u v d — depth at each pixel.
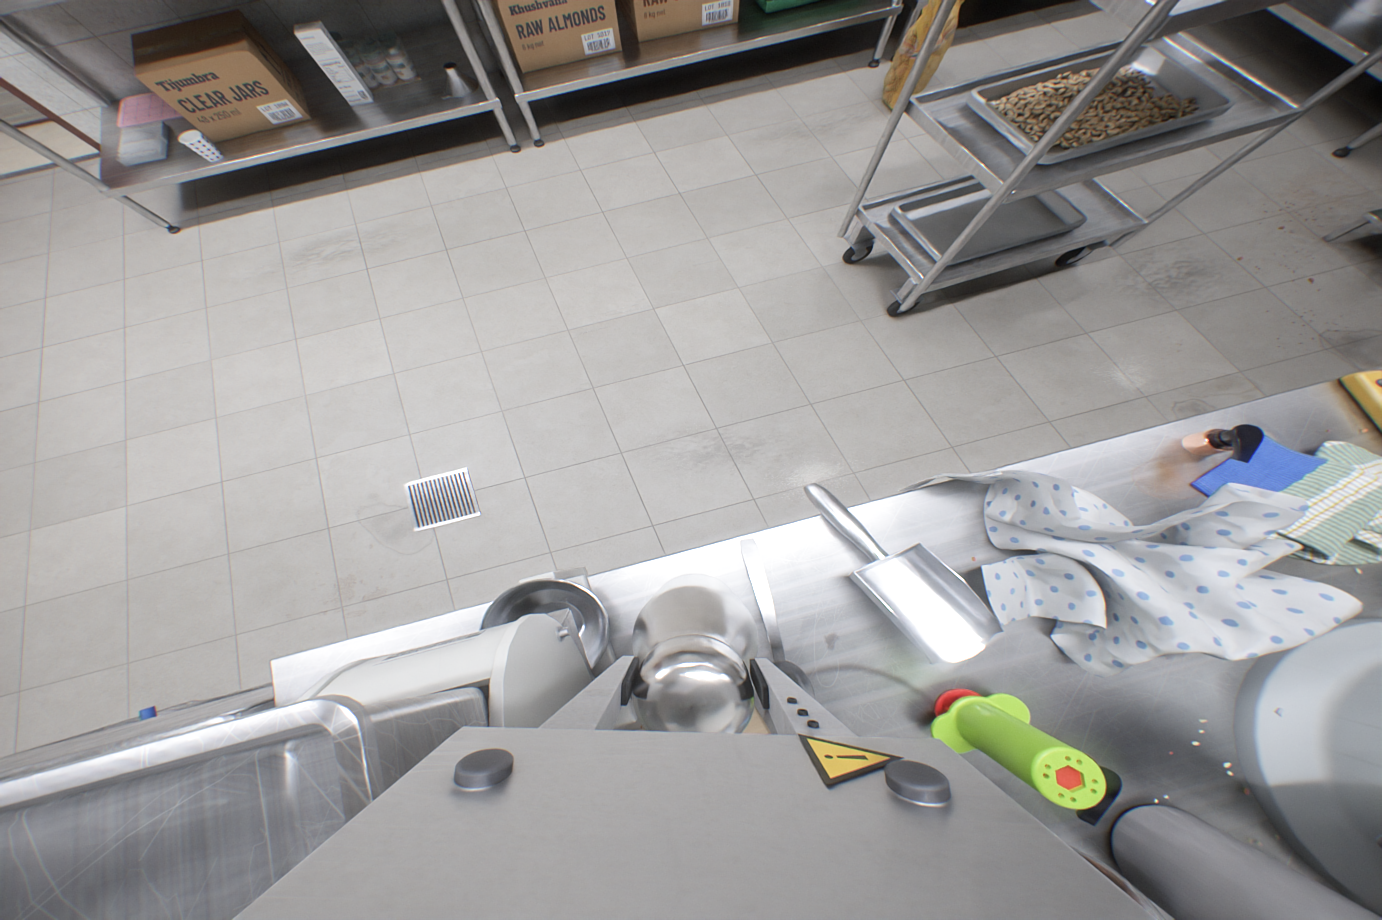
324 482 1.383
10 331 1.662
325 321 1.590
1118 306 1.422
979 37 1.882
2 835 0.113
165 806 0.139
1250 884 0.248
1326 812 0.295
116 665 1.238
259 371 1.536
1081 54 1.025
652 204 1.681
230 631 1.250
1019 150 0.957
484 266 1.630
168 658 1.235
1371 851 0.283
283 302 1.630
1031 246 1.260
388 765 0.097
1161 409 1.302
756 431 1.354
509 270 1.617
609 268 1.593
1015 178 0.855
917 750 0.055
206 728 0.089
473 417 1.428
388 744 0.100
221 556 1.324
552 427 1.399
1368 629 0.336
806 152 1.723
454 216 1.721
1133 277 1.454
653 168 1.743
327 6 1.654
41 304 1.697
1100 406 1.316
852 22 1.660
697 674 0.143
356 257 1.682
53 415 1.526
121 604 1.294
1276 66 1.726
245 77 1.464
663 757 0.053
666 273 1.571
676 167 1.737
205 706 0.577
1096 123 0.947
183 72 1.410
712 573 0.393
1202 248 1.475
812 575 0.388
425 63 1.700
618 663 0.162
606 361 1.467
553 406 1.424
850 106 1.791
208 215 1.803
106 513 1.392
